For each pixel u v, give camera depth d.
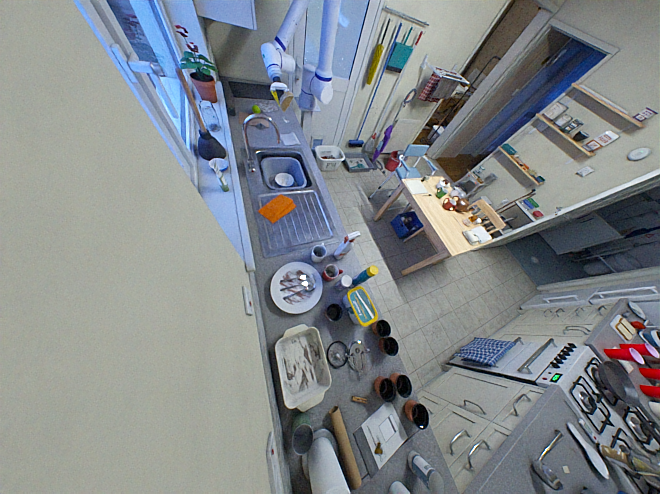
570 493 0.767
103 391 0.092
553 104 2.202
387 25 1.615
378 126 2.563
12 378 0.063
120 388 0.101
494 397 1.148
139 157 0.166
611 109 1.782
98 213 0.111
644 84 1.701
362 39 1.693
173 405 0.139
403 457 0.677
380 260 2.180
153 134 0.202
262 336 0.655
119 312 0.111
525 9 5.045
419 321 1.932
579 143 2.050
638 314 1.530
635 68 1.723
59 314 0.081
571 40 2.447
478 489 0.694
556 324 1.696
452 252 1.518
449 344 1.898
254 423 0.340
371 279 2.021
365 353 0.779
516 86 2.869
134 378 0.111
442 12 1.716
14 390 0.063
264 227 0.980
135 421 0.105
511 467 0.755
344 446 0.618
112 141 0.137
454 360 1.687
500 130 3.873
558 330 1.587
